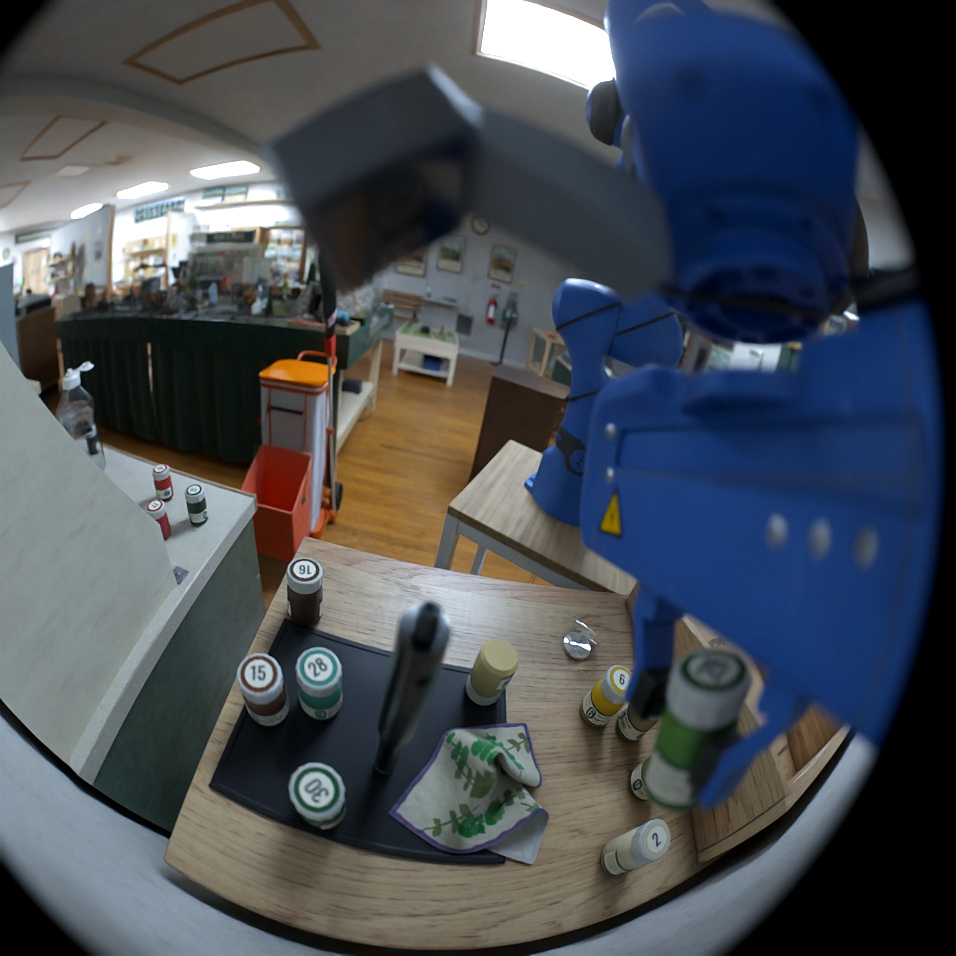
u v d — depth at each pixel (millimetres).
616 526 129
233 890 96
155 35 677
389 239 75
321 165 51
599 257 70
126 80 975
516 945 103
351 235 66
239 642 563
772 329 68
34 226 3316
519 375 1999
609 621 352
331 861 136
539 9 744
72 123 1052
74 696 173
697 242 65
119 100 1090
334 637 297
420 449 2738
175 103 1660
